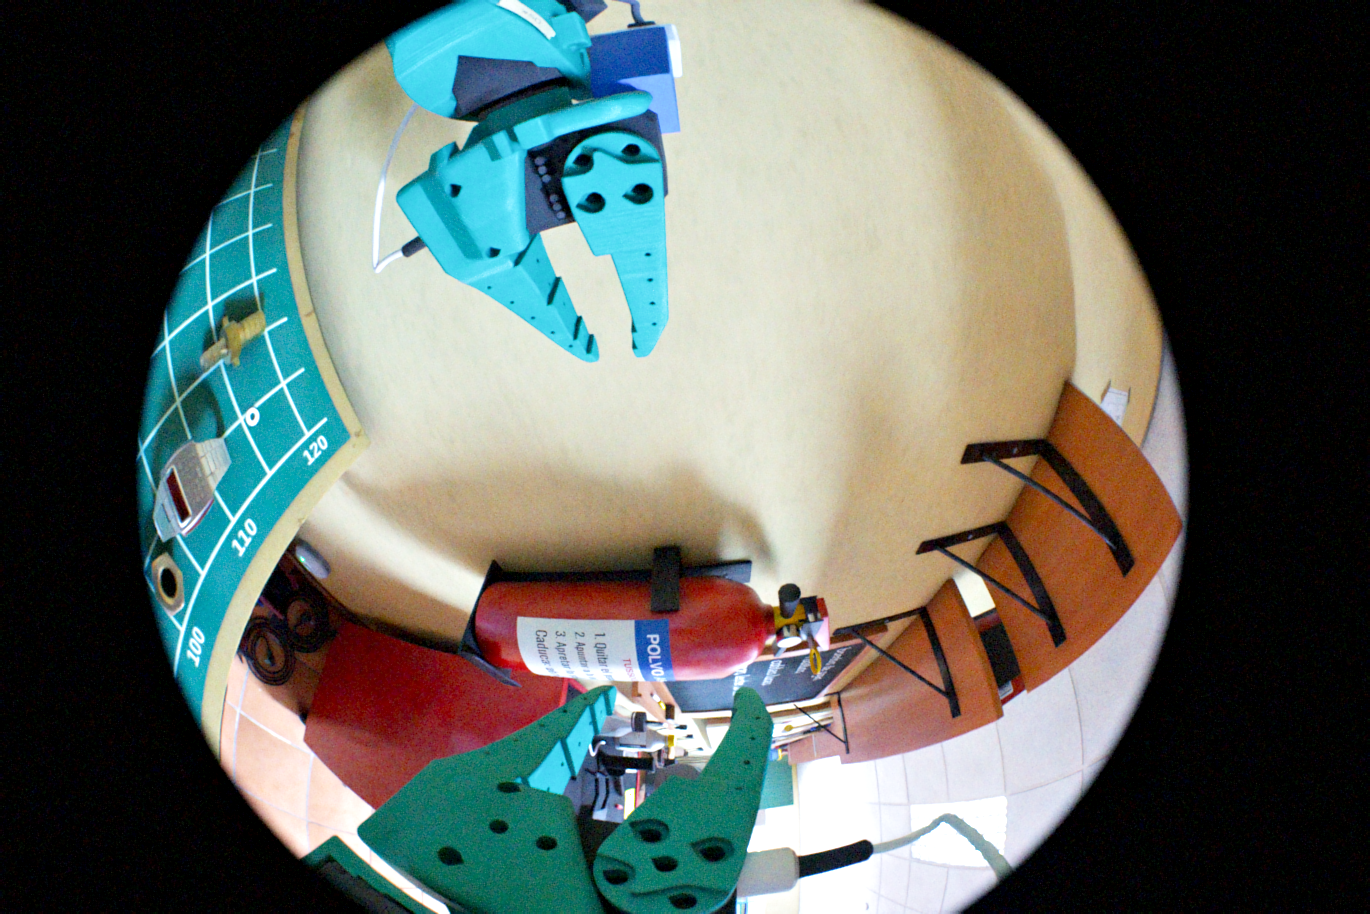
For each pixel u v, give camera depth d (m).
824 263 0.158
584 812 0.396
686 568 0.348
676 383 0.219
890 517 0.299
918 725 0.380
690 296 0.180
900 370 0.198
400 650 0.519
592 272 0.171
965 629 0.324
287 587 0.371
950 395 0.204
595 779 0.452
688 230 0.153
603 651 0.267
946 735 0.288
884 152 0.095
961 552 0.348
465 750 0.362
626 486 0.280
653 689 0.629
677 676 0.269
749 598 0.285
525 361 0.208
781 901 1.772
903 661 0.495
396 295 0.165
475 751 0.052
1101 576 0.098
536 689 0.464
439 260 0.061
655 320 0.103
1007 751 0.492
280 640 0.375
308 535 0.396
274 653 0.335
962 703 0.280
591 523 0.311
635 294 0.091
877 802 1.474
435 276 0.161
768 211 0.141
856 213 0.132
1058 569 0.181
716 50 0.061
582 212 0.051
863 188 0.119
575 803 0.382
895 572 0.368
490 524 0.320
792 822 3.283
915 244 0.135
